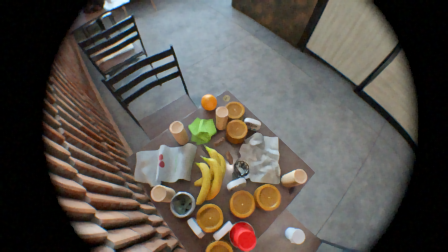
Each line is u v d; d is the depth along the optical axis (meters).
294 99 1.809
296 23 1.991
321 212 1.298
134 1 2.605
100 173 0.612
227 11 2.537
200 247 0.556
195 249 0.551
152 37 2.142
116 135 1.244
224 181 0.669
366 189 1.400
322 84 1.947
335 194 1.371
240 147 0.739
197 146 0.728
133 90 1.726
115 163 0.847
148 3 2.571
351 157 1.539
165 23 2.303
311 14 1.779
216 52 2.066
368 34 1.440
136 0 2.620
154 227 0.770
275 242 0.815
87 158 0.601
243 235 0.488
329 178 1.434
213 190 0.601
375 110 1.836
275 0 1.996
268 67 2.005
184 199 0.572
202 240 0.567
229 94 0.868
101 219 0.417
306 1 1.719
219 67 1.951
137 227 0.613
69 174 0.428
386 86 1.583
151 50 2.021
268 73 1.959
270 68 2.000
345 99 1.870
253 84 1.866
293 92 1.854
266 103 1.759
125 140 1.432
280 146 0.754
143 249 0.513
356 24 1.475
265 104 1.752
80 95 0.967
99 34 0.968
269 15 2.212
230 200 0.581
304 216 1.280
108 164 0.737
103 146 0.833
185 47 2.076
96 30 2.199
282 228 0.849
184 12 2.461
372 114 1.804
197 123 0.777
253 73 1.943
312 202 1.333
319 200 1.343
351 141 1.620
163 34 2.180
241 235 0.487
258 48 2.155
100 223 0.409
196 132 0.744
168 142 0.727
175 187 0.645
